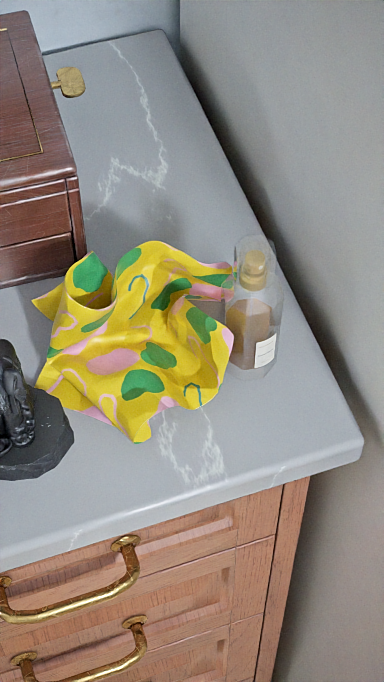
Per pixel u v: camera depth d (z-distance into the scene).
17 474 0.741
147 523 0.757
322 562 1.050
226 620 1.066
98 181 0.903
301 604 1.186
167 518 0.761
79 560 0.851
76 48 0.991
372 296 0.729
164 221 0.879
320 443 0.768
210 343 0.767
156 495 0.746
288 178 0.831
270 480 0.767
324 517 0.998
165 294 0.806
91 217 0.881
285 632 1.311
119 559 0.878
